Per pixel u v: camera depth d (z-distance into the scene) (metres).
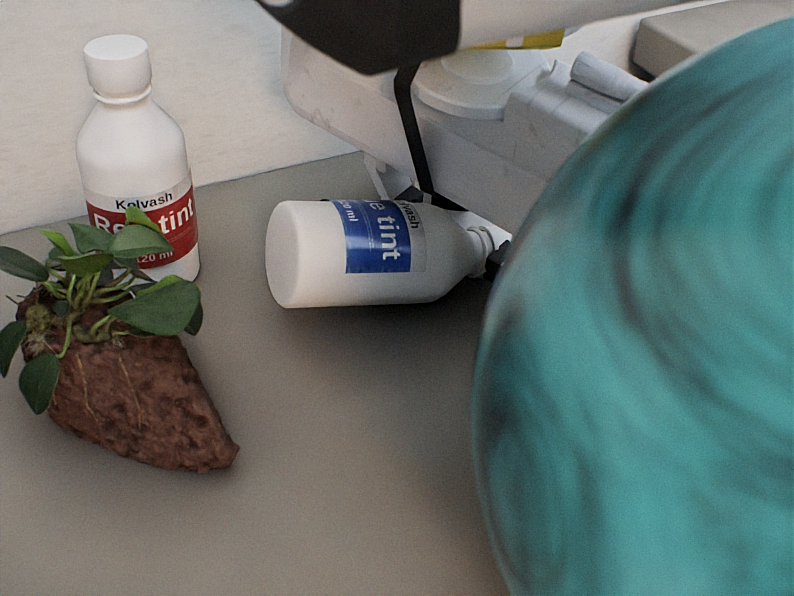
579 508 0.195
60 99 0.505
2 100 0.490
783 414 0.165
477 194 0.430
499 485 0.225
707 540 0.173
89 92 0.510
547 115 0.380
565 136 0.379
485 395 0.234
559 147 0.384
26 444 0.401
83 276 0.367
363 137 0.458
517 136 0.399
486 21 0.226
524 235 0.240
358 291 0.441
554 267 0.214
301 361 0.447
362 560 0.362
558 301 0.208
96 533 0.367
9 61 0.481
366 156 0.477
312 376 0.439
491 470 0.229
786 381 0.165
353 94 0.445
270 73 0.556
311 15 0.219
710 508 0.172
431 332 0.467
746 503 0.168
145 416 0.378
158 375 0.372
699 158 0.194
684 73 0.226
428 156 0.436
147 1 0.497
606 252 0.200
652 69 0.661
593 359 0.194
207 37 0.525
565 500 0.198
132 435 0.388
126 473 0.391
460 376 0.443
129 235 0.376
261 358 0.448
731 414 0.170
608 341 0.191
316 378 0.438
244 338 0.458
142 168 0.430
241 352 0.450
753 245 0.176
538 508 0.207
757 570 0.168
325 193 0.561
